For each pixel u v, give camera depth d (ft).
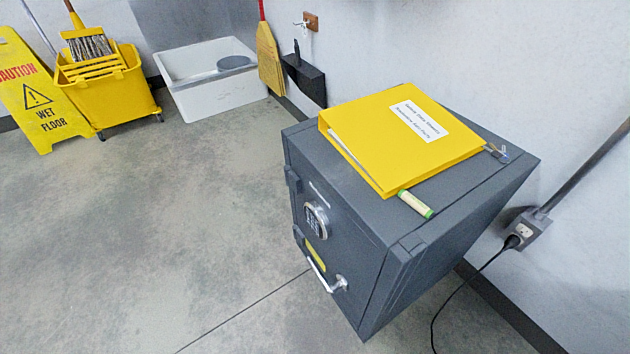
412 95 2.286
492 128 2.175
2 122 5.358
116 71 4.522
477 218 1.861
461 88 2.264
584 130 1.669
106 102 4.779
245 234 3.691
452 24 2.108
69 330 2.866
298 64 3.973
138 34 5.774
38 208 4.055
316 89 3.896
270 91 6.256
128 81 4.758
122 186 4.352
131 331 2.859
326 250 2.527
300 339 2.792
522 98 1.899
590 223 1.842
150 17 5.693
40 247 3.583
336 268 2.487
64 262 3.427
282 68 5.196
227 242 3.608
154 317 2.957
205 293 3.138
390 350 2.709
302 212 2.705
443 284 3.167
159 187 4.325
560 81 1.674
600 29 1.429
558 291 2.241
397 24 2.548
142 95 5.054
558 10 1.545
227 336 2.820
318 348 2.733
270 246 3.557
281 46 4.846
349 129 1.984
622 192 1.626
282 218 3.868
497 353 2.667
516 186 1.999
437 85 2.450
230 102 5.797
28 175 4.566
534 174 2.037
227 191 4.244
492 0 1.809
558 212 1.996
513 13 1.738
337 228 2.036
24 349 2.737
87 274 3.312
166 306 3.039
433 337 2.782
